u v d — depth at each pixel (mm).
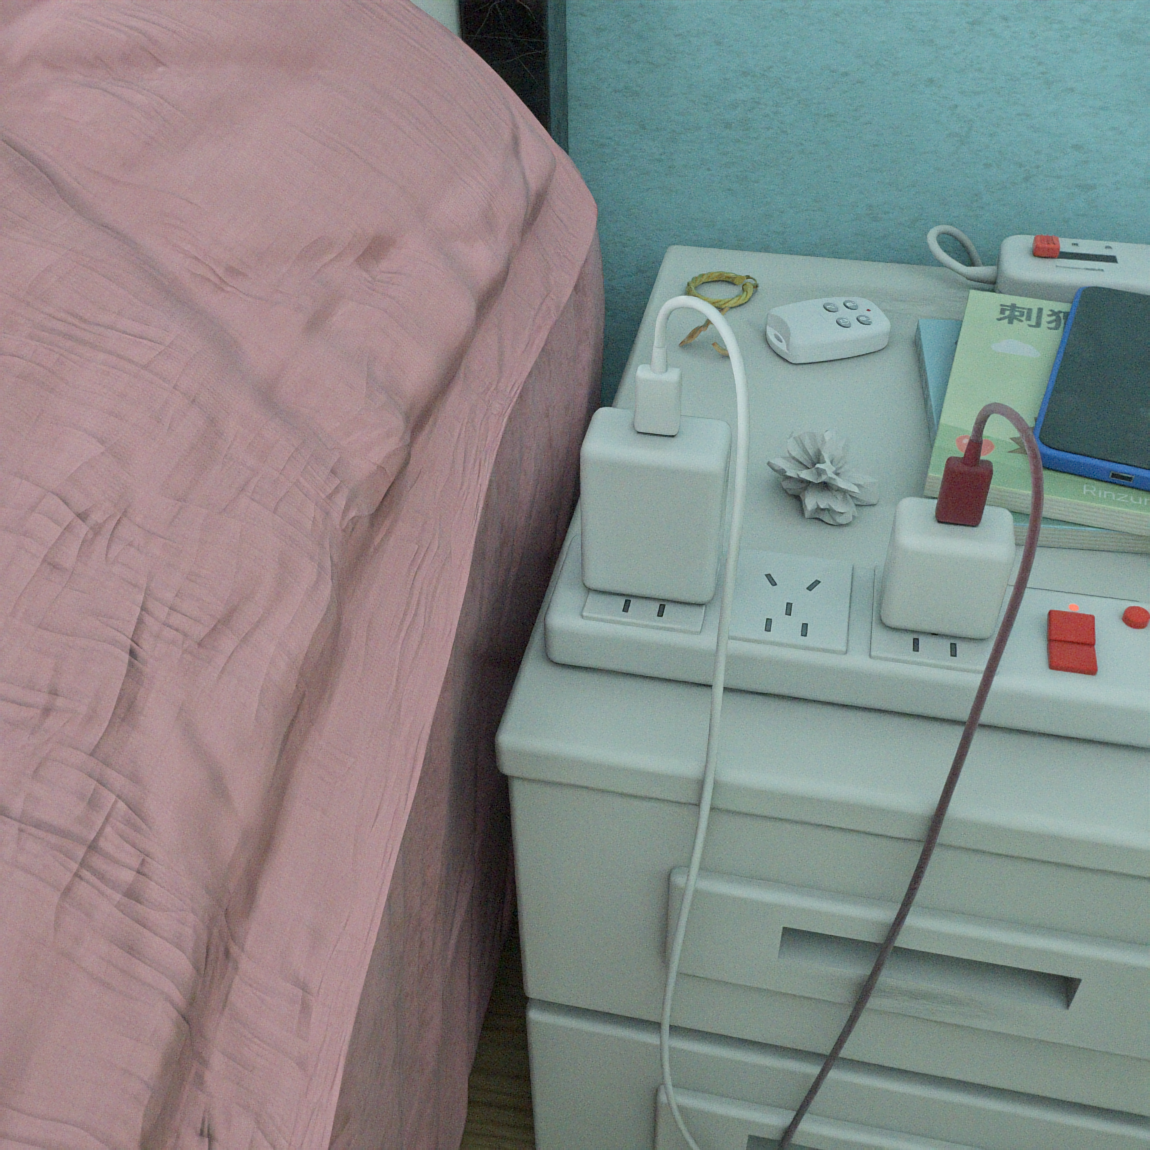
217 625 292
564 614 461
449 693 449
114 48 383
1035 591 466
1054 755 441
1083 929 454
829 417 604
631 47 699
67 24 380
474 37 659
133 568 285
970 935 460
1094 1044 487
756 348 653
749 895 474
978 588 425
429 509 393
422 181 426
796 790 434
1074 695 430
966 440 546
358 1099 365
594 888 504
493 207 452
